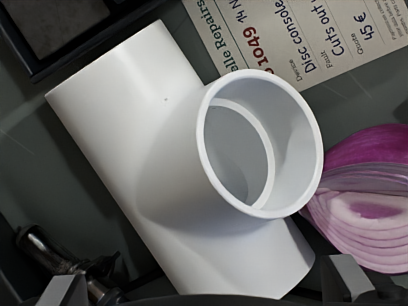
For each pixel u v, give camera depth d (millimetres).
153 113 447
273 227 466
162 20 498
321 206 453
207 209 425
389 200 448
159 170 437
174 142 426
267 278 460
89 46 472
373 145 431
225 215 423
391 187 441
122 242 552
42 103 538
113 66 445
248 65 491
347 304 157
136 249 551
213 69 499
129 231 548
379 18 462
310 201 455
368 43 468
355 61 473
